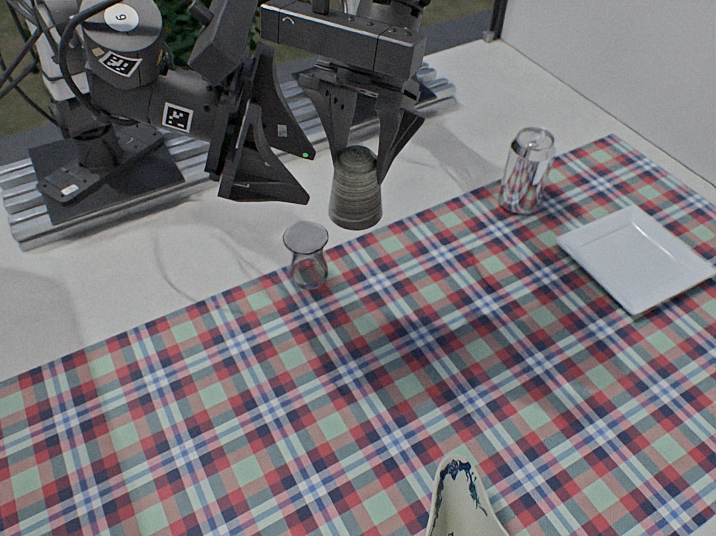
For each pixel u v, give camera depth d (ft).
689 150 3.254
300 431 2.244
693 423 2.278
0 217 2.999
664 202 3.109
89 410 2.294
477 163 3.314
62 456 2.172
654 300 2.606
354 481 2.119
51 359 2.448
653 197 3.134
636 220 2.964
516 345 2.509
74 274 2.753
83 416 2.277
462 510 1.955
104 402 2.317
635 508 2.064
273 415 2.286
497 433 2.245
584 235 2.885
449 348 2.496
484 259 2.832
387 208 3.066
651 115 3.383
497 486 2.111
